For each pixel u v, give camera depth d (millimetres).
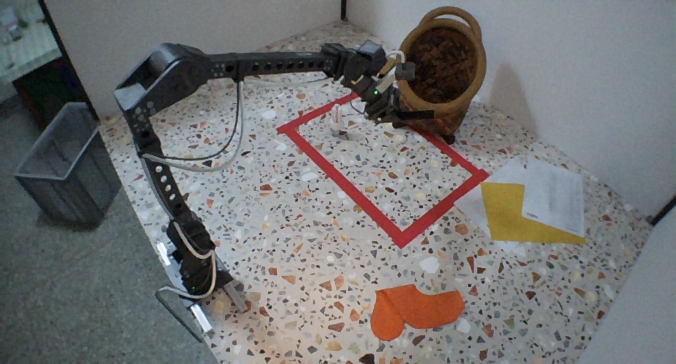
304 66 721
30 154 1708
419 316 862
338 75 794
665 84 816
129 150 1237
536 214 1053
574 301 871
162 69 510
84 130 2127
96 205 1849
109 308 1583
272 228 1032
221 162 1193
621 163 1046
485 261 959
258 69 648
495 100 1372
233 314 871
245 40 1580
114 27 1171
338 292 911
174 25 1322
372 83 878
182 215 724
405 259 968
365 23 1744
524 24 1106
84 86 1228
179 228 720
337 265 959
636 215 1045
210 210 1070
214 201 1092
